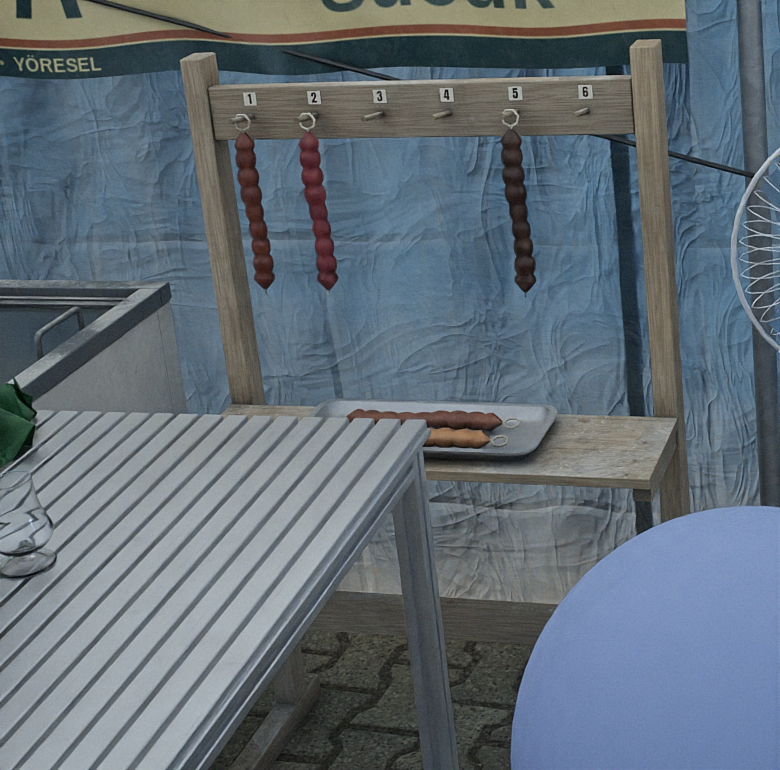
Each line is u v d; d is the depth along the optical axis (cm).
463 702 322.3
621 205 310.4
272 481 214.1
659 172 265.7
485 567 339.4
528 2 290.8
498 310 322.6
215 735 167.9
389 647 343.1
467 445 271.1
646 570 150.3
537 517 334.2
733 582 145.4
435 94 271.7
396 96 273.5
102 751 158.7
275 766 307.0
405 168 319.3
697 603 144.4
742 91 287.7
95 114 331.1
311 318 333.8
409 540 228.6
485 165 315.0
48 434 232.2
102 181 334.5
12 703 167.7
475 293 324.0
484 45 296.2
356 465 214.5
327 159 321.3
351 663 338.5
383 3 297.4
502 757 304.0
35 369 264.8
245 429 228.4
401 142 317.5
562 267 315.6
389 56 301.1
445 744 236.8
